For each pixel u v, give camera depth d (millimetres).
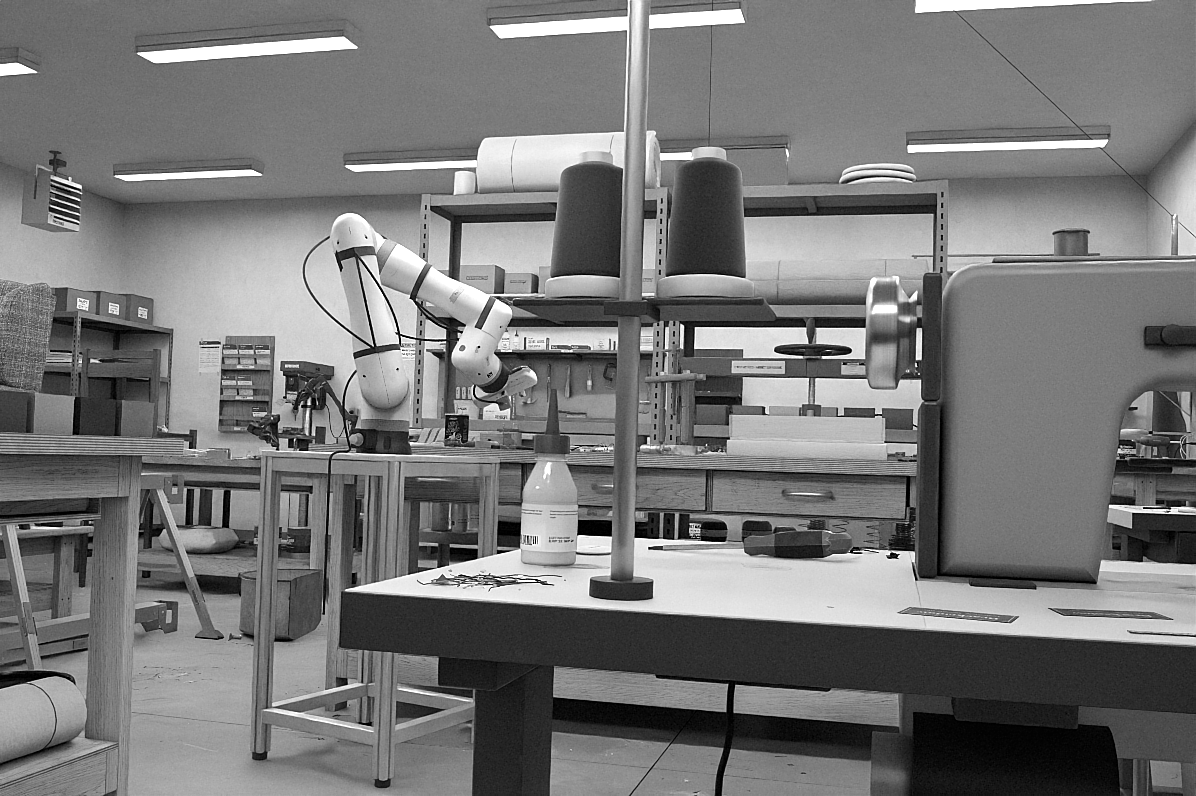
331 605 3629
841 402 8545
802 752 3293
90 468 2269
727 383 8749
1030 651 643
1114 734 873
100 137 7988
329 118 7386
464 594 750
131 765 2922
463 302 3166
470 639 727
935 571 945
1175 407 7051
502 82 6563
